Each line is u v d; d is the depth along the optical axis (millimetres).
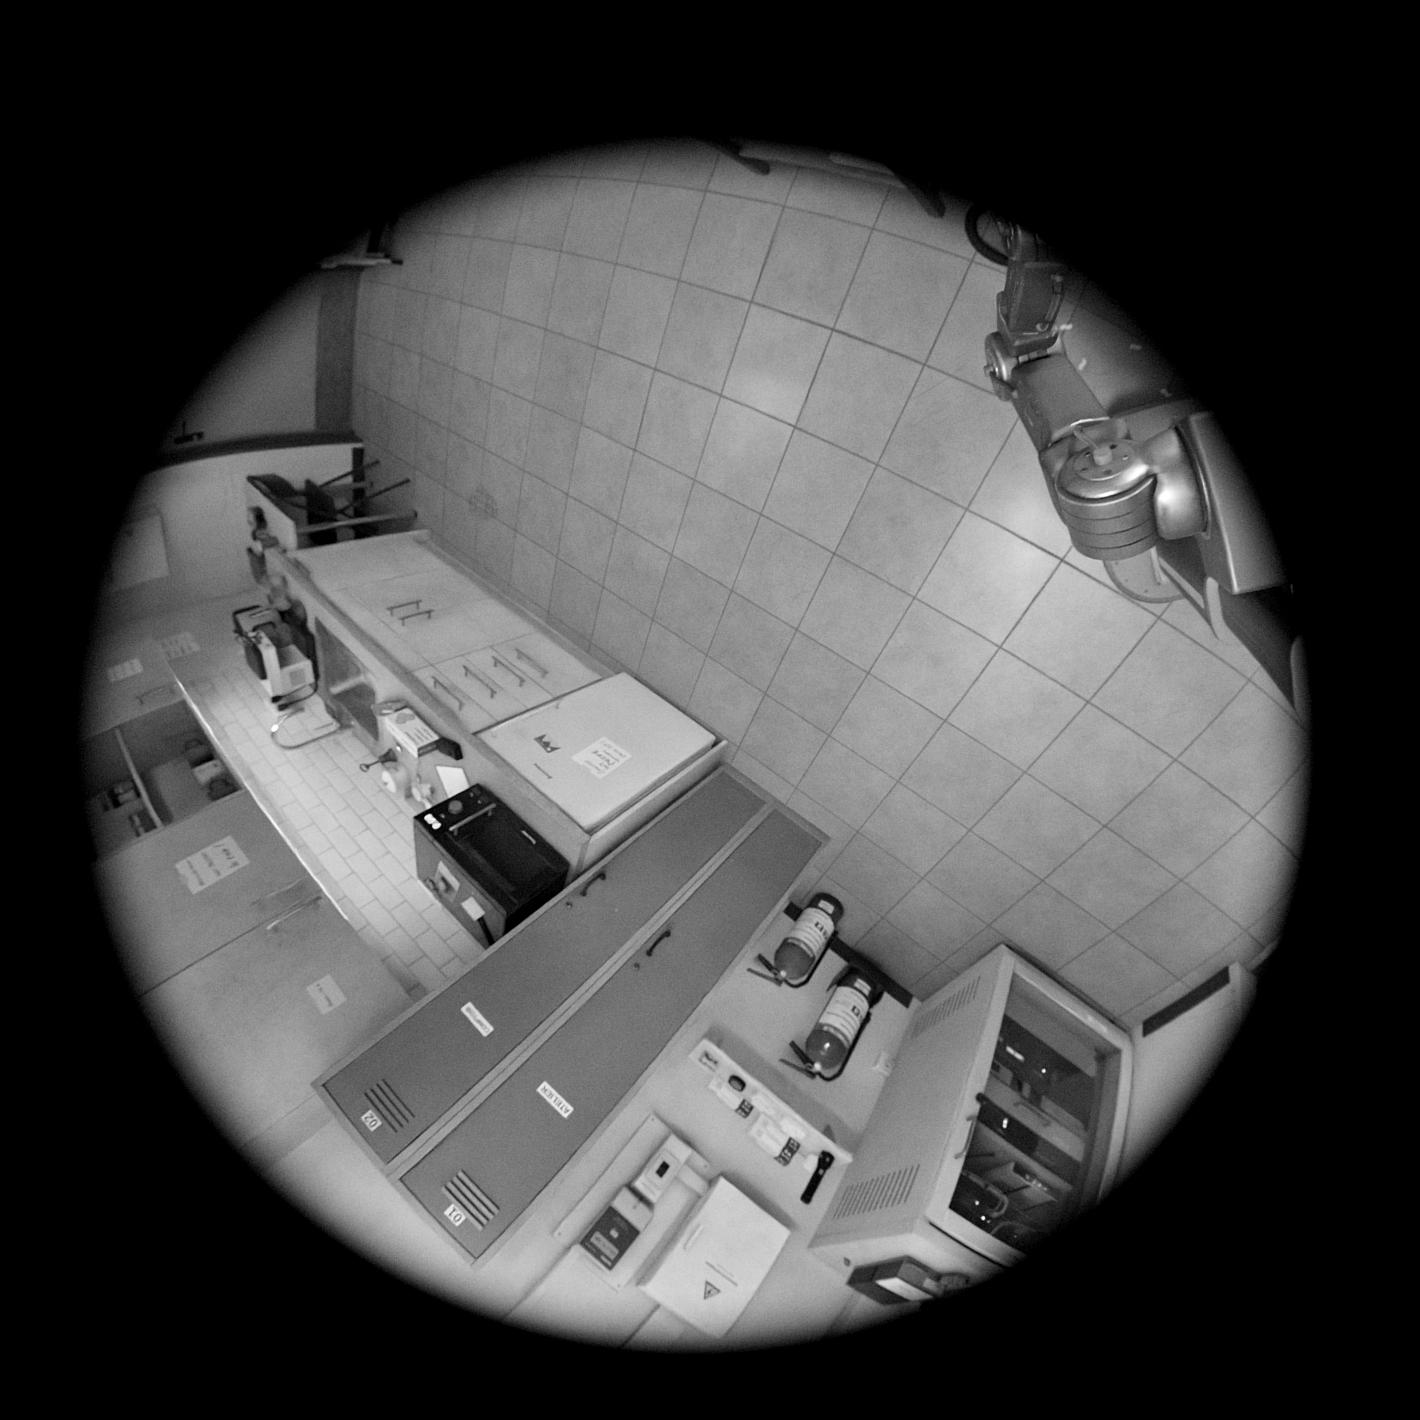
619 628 2423
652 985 1509
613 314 1814
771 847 2054
